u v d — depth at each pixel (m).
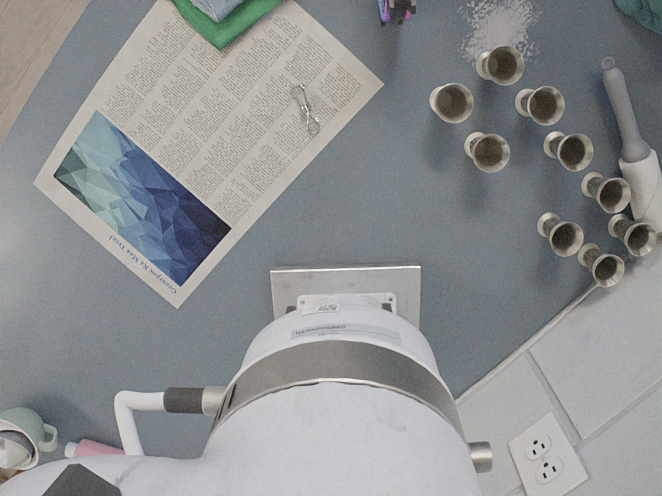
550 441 0.515
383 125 0.582
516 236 0.622
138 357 0.724
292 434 0.101
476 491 0.099
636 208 0.566
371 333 0.165
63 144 0.610
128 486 0.088
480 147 0.582
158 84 0.577
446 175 0.599
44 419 0.790
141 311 0.694
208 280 0.670
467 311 0.665
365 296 0.640
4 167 0.626
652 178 0.534
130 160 0.614
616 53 0.528
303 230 0.636
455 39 0.539
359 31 0.543
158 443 0.787
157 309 0.691
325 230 0.635
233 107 0.584
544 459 0.504
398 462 0.093
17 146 0.614
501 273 0.642
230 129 0.594
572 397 0.541
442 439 0.108
